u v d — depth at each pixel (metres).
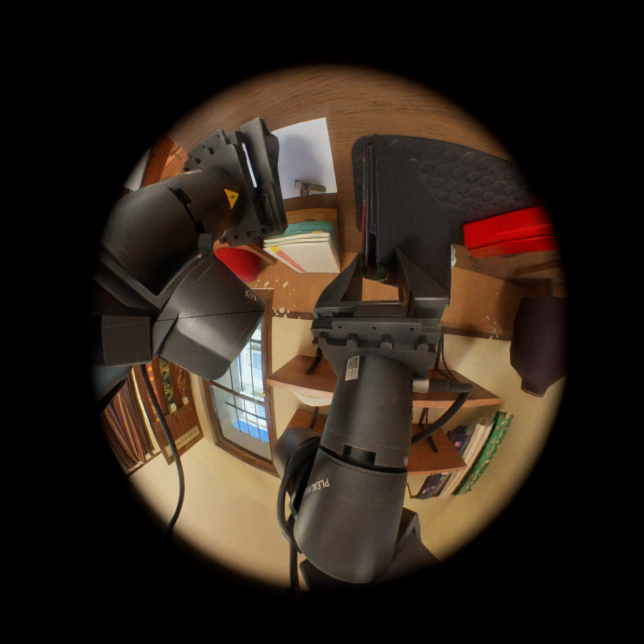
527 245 0.116
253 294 0.091
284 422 0.619
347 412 0.066
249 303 0.083
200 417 0.799
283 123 0.087
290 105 0.068
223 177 0.065
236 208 0.086
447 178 0.121
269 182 0.092
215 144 0.053
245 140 0.062
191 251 0.064
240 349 0.080
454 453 0.313
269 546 0.500
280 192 0.113
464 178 0.108
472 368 0.430
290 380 0.346
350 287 0.103
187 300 0.053
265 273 0.558
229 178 0.070
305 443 0.092
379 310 0.073
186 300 0.053
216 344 0.071
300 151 0.127
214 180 0.060
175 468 0.790
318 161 0.144
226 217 0.080
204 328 0.063
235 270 0.384
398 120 0.074
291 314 0.553
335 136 0.106
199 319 0.060
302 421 0.514
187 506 0.540
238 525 0.583
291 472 0.068
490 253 0.199
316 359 0.512
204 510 0.582
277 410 0.618
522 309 0.234
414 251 0.137
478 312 0.407
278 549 0.493
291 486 0.070
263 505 0.812
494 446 0.336
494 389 0.408
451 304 0.431
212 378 0.073
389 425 0.056
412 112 0.062
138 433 0.345
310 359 0.518
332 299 0.091
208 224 0.067
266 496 0.776
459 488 0.406
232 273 0.079
